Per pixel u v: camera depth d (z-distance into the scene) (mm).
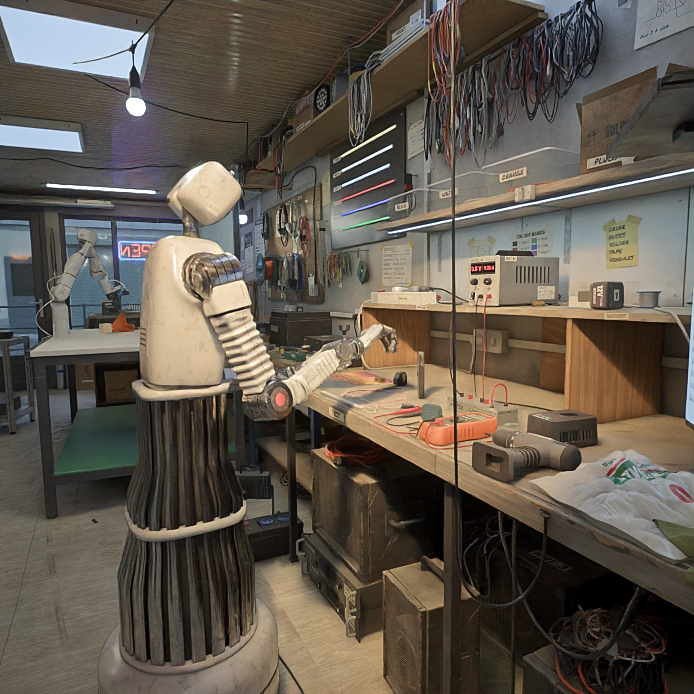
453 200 774
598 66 1592
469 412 1456
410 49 2002
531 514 890
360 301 3138
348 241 3206
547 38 1655
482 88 1929
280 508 2801
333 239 3406
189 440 1283
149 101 3242
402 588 1432
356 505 1794
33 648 1717
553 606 1462
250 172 4045
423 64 2137
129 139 4037
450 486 1158
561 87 1720
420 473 1790
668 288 1429
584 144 1389
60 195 6252
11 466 3538
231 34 2414
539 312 1362
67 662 1650
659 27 1414
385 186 2762
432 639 1350
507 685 1533
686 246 1381
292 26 2343
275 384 1222
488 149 2053
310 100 3004
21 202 5932
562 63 1618
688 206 1369
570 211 1703
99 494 3026
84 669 1619
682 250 1389
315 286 3667
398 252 2708
